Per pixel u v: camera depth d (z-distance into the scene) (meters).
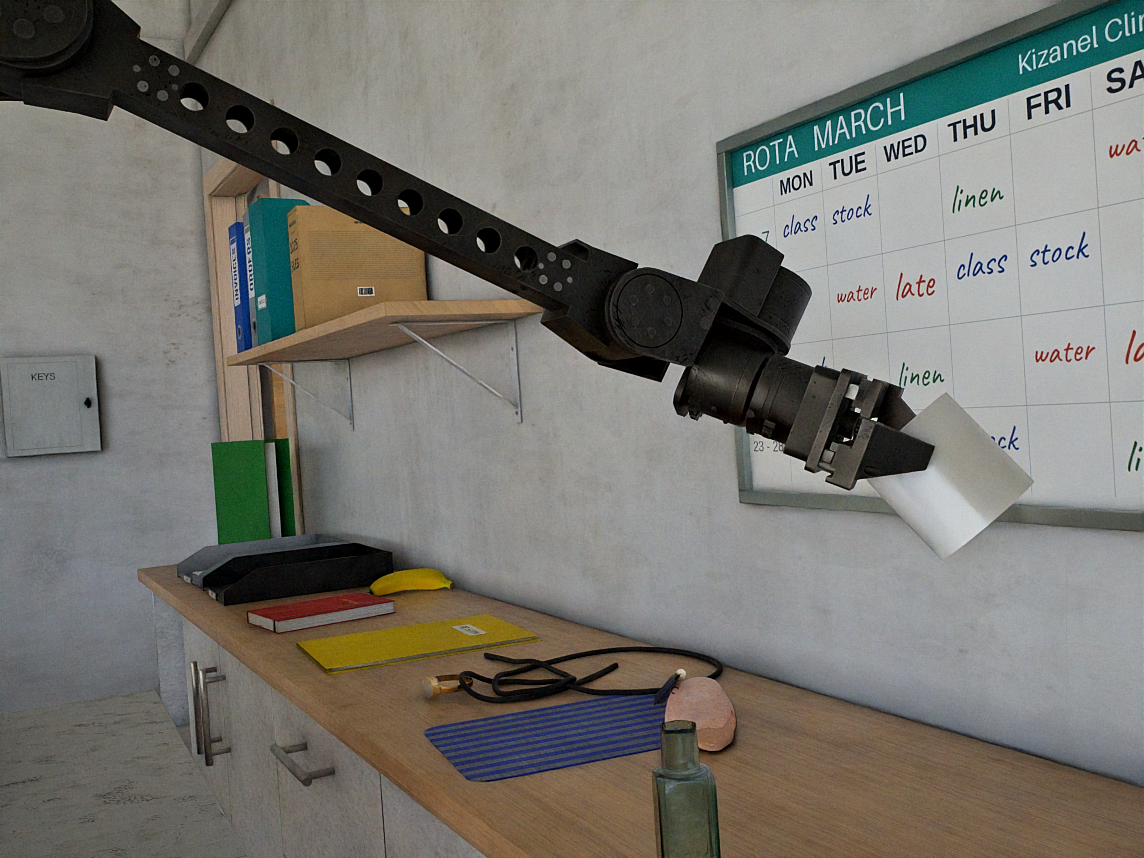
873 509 1.162
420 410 2.357
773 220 1.287
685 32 1.428
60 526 3.984
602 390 1.676
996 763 0.993
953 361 1.067
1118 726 0.947
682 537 1.513
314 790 1.473
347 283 2.172
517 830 0.912
